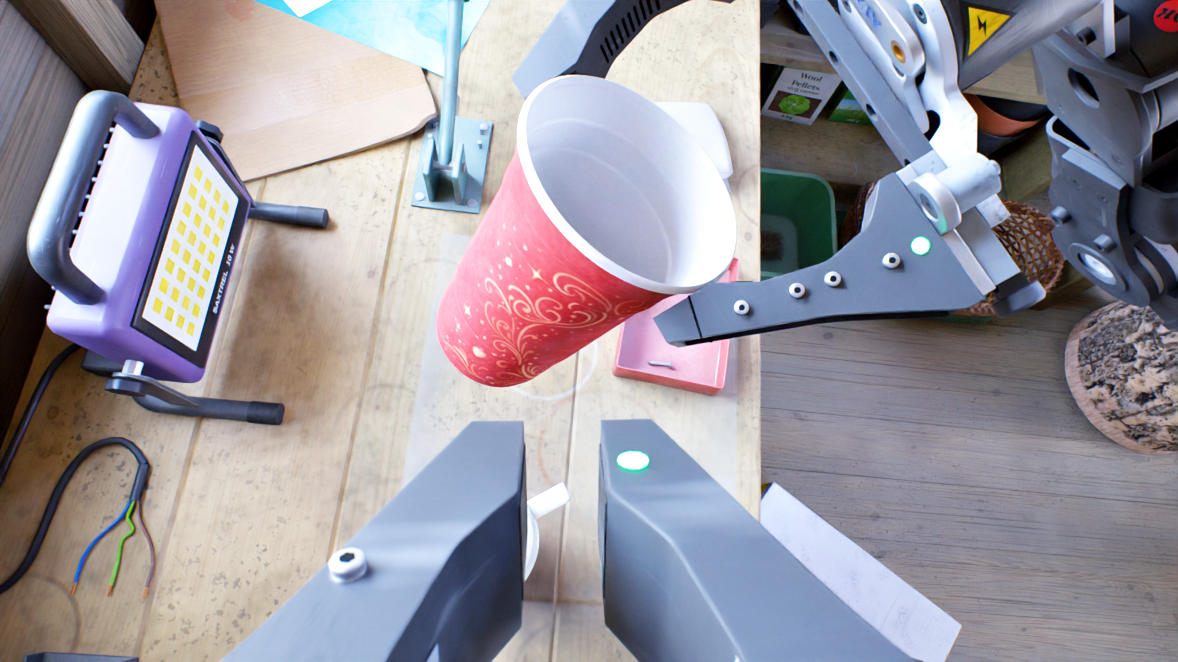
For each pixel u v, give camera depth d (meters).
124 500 0.497
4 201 0.534
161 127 0.416
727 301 0.193
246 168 0.585
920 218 0.182
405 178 0.608
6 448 0.498
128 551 0.487
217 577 0.488
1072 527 1.488
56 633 0.466
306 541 0.503
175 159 0.418
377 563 0.081
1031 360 1.606
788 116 1.598
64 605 0.472
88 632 0.468
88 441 0.506
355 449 0.528
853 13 0.203
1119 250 0.319
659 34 0.691
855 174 1.589
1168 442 1.468
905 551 1.426
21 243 0.556
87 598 0.475
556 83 0.207
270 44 0.627
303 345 0.548
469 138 0.623
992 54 0.184
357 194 0.595
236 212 0.500
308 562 0.499
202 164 0.444
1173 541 1.507
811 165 1.582
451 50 0.547
